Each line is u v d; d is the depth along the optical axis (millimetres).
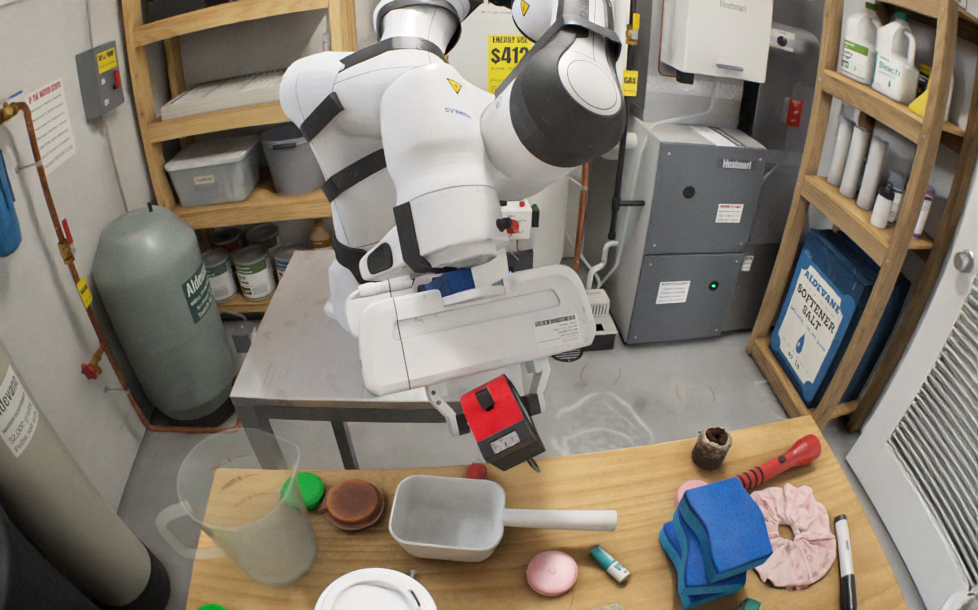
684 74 1578
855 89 1209
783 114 1730
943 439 1168
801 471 557
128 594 1022
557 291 457
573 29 421
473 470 568
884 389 1521
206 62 1947
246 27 1888
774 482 550
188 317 1512
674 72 1669
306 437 1758
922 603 986
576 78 385
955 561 897
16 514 736
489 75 1586
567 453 1705
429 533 523
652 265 1882
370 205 656
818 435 601
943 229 1132
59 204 1241
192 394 1619
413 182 432
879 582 401
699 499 458
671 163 1649
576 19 425
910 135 1012
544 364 452
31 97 1020
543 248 2018
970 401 957
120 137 1594
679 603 440
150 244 1361
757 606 399
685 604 430
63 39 1119
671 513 533
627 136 1809
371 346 413
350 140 649
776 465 543
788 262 1787
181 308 1478
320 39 1971
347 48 1927
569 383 1974
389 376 413
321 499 550
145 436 1704
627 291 2055
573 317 456
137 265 1335
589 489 569
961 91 968
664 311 2014
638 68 1741
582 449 1716
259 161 2258
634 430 1773
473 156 441
